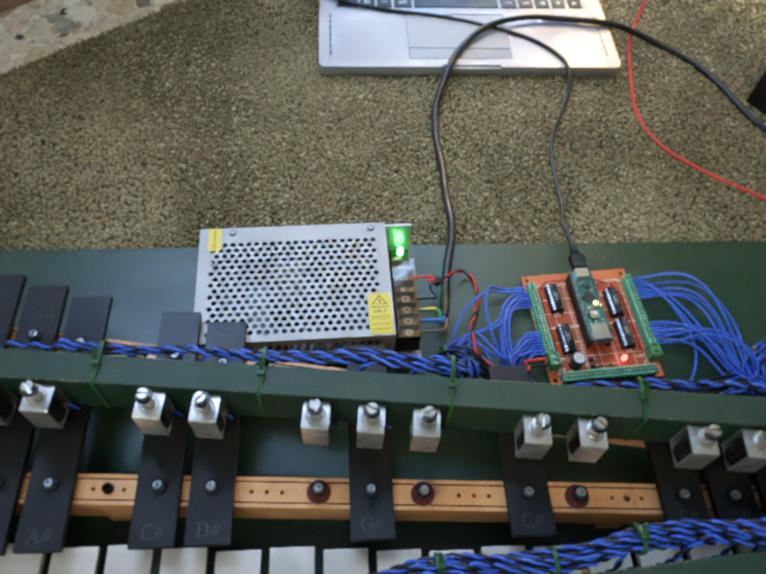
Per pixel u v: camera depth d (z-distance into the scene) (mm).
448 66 682
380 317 475
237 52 709
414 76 697
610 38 726
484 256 558
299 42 721
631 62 726
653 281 551
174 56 703
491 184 622
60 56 691
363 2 743
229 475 402
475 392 386
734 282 554
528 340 508
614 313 523
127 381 381
